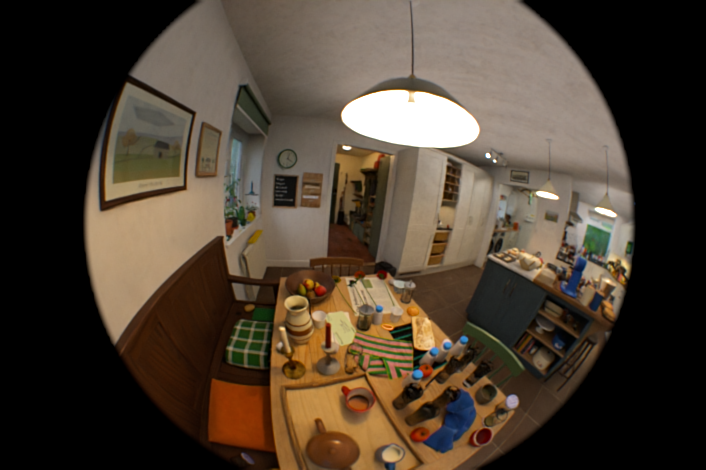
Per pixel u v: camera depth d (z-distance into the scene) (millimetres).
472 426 153
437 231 2602
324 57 783
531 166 1813
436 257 2780
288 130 2027
